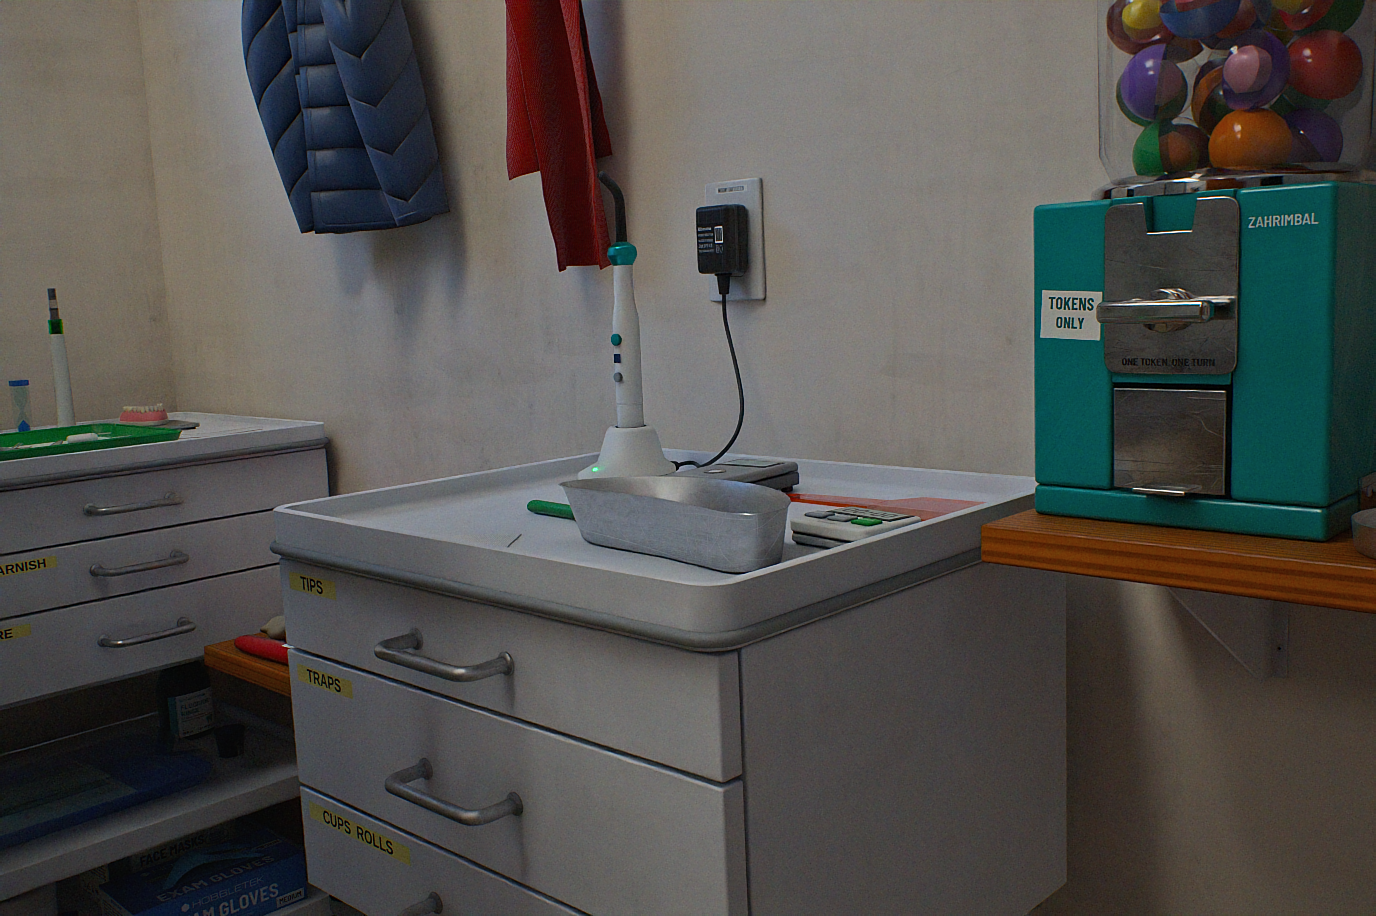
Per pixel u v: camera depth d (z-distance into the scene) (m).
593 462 1.243
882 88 1.087
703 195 1.244
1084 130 0.969
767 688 0.715
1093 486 0.800
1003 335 1.038
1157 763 0.994
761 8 1.165
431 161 1.460
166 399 2.092
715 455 1.206
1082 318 0.790
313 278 1.759
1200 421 0.746
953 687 0.862
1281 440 0.718
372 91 1.398
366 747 0.951
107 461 1.535
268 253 1.835
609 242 1.326
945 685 0.854
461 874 0.884
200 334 2.014
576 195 1.351
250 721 2.015
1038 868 0.970
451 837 0.887
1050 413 0.814
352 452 1.748
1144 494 0.779
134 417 1.873
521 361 1.470
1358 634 0.880
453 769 0.874
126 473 1.556
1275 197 0.703
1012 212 1.019
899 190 1.089
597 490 0.871
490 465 1.537
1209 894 0.979
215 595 1.653
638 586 0.711
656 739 0.726
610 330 1.360
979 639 0.883
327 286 1.737
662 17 1.251
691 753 0.708
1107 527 0.780
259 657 1.518
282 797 1.736
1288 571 0.679
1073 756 1.044
